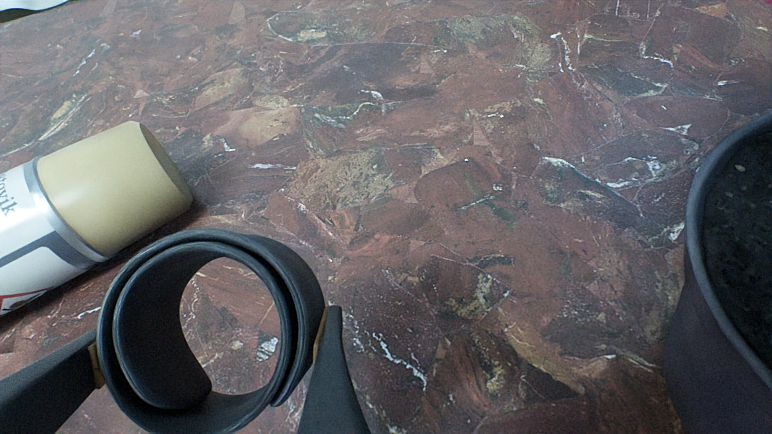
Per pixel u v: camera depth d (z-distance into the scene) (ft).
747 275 0.377
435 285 0.743
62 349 0.320
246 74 1.213
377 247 0.807
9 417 0.258
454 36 1.159
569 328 0.665
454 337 0.686
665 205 0.762
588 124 0.901
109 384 0.325
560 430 0.588
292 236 0.855
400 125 0.991
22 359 0.790
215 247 0.331
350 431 0.233
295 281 0.335
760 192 0.423
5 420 0.256
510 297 0.709
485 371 0.648
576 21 1.111
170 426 0.329
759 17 1.008
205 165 1.018
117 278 0.330
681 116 0.873
